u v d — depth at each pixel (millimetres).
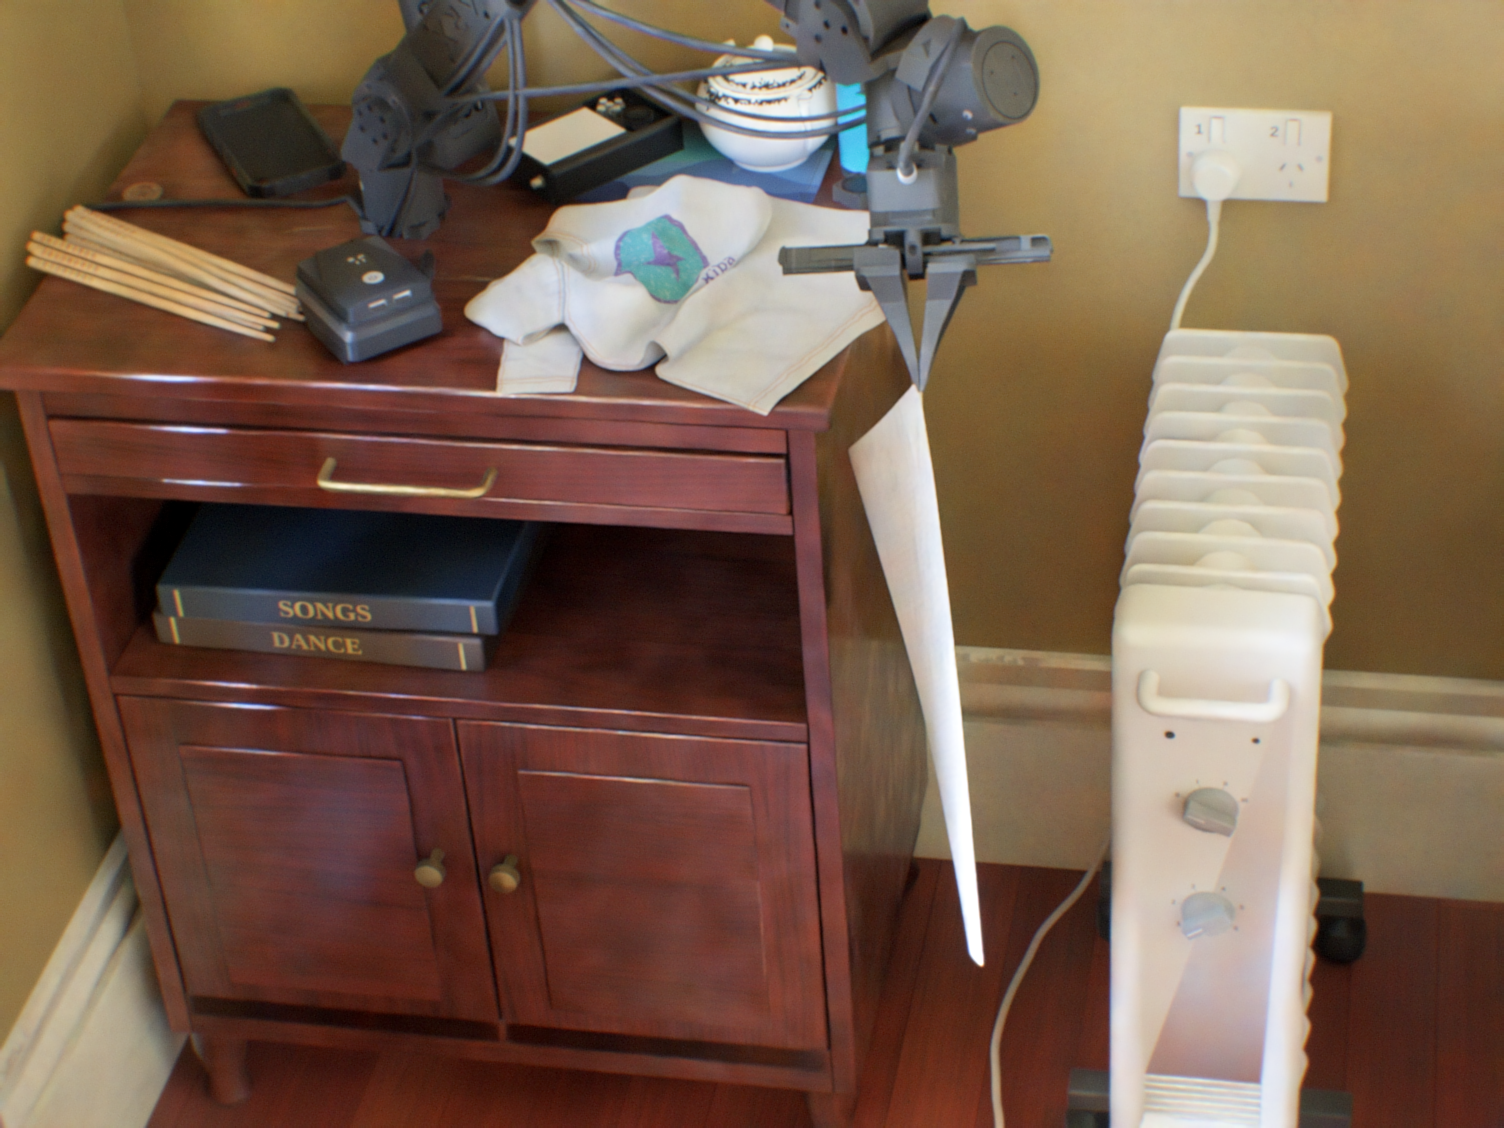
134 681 2387
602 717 2320
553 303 2207
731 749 2315
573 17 2063
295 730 2386
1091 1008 2716
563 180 2342
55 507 2298
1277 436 2348
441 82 2202
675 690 2330
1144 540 2232
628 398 2126
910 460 2023
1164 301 2510
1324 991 2716
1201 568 2193
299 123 2481
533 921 2461
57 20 2403
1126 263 2495
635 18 2446
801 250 1959
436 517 2424
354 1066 2714
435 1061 2713
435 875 2409
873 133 1950
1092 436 2600
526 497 2205
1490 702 2674
